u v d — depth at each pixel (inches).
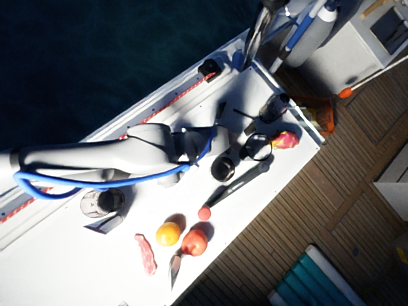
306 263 61.52
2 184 8.52
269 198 29.58
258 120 30.57
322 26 36.51
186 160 13.95
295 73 72.81
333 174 71.78
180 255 24.95
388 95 83.40
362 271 70.09
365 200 74.03
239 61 32.19
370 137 78.22
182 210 26.26
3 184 8.55
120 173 16.09
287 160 31.01
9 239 22.85
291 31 41.63
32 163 8.69
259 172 27.68
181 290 25.13
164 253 25.10
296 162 31.37
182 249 23.75
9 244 22.80
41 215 23.84
